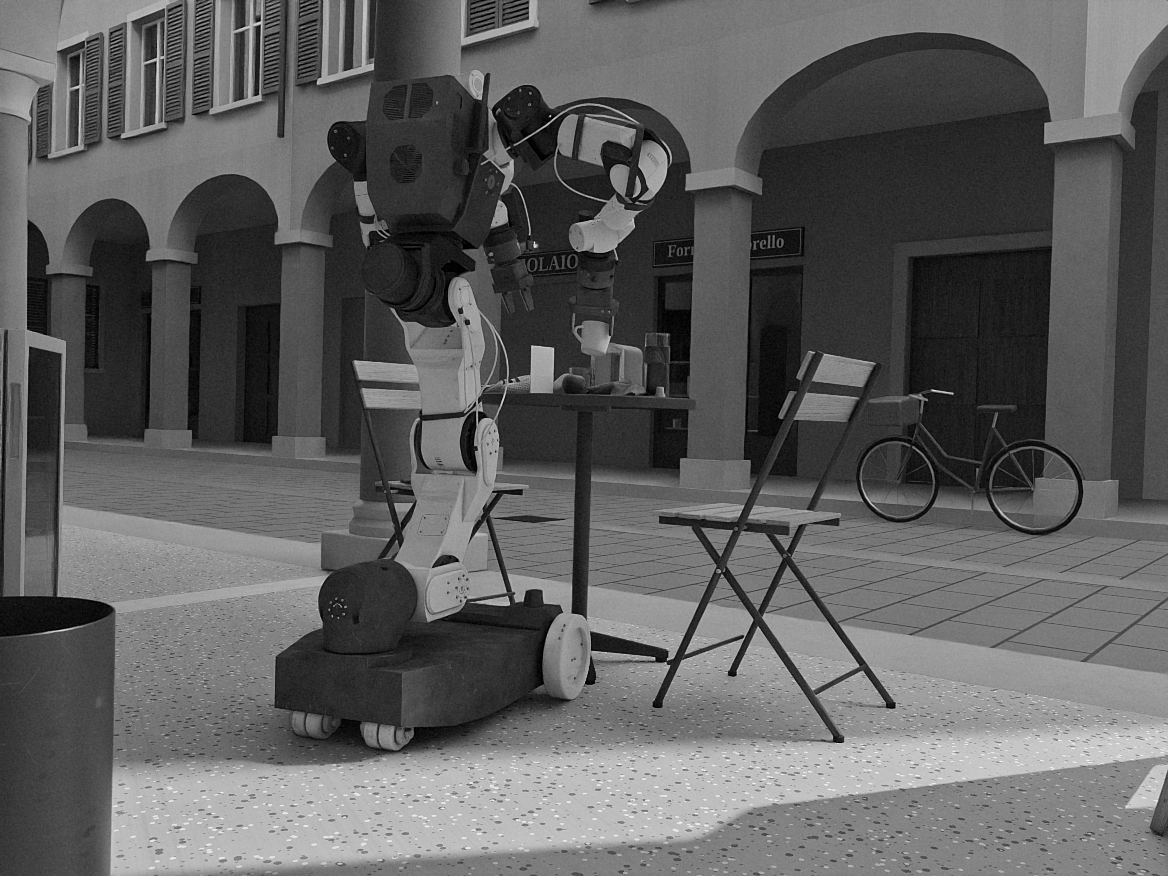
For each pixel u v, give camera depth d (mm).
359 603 2009
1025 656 3048
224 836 1604
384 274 2119
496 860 1546
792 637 3222
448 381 2352
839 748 2130
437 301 2238
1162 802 1718
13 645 819
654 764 1998
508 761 1991
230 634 3035
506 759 2002
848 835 1679
